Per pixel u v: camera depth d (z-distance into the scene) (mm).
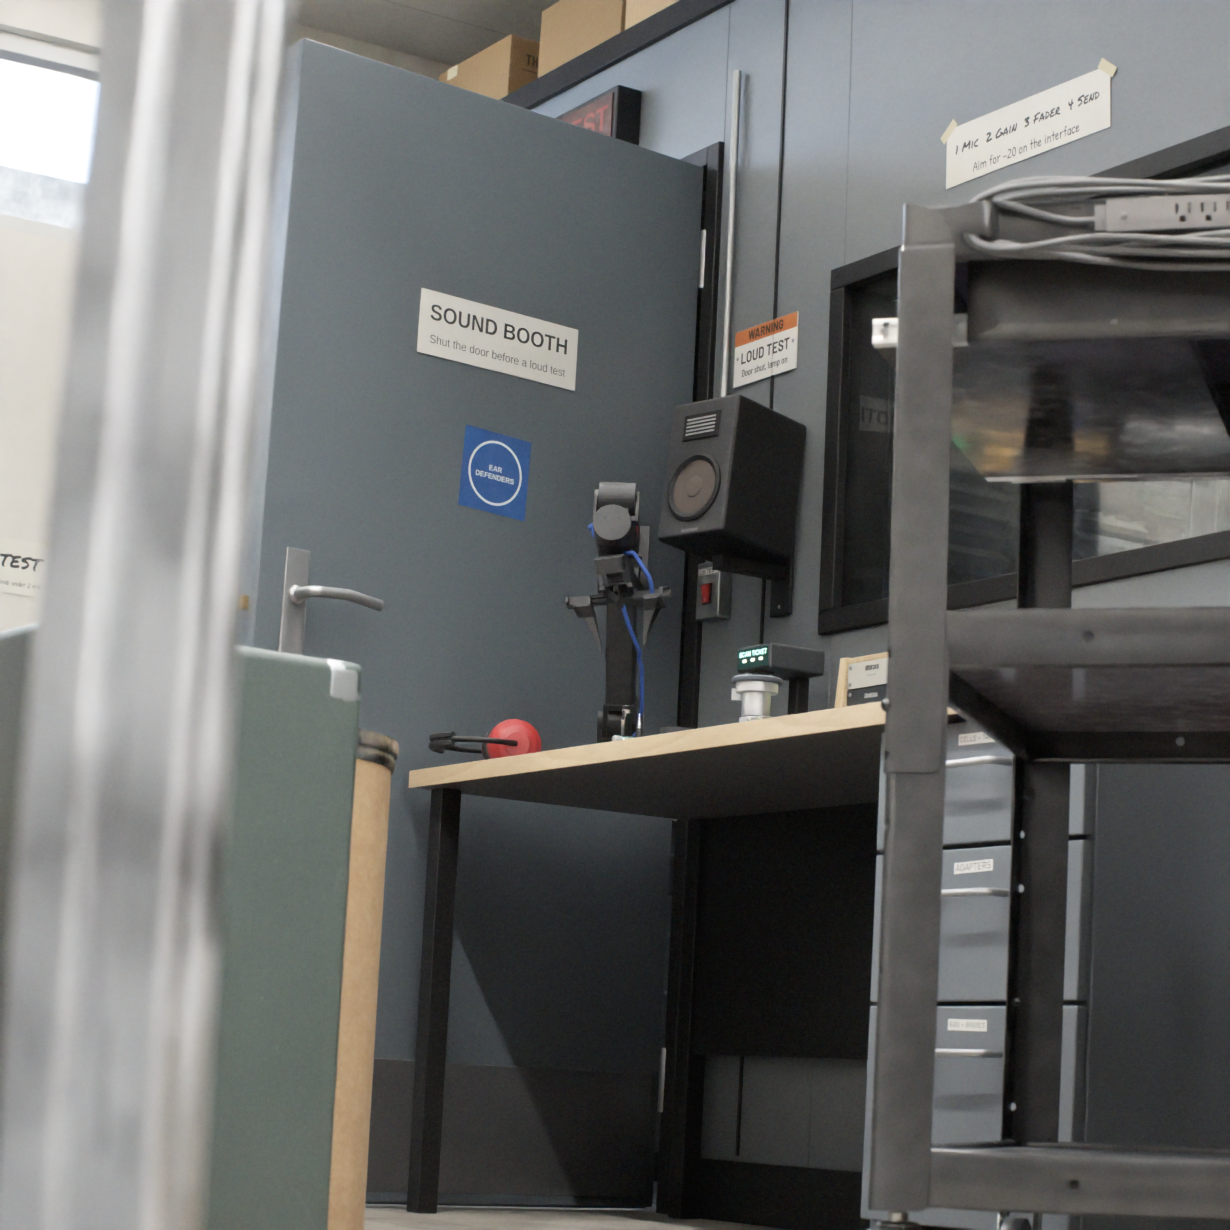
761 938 4583
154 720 611
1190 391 2550
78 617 619
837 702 4326
